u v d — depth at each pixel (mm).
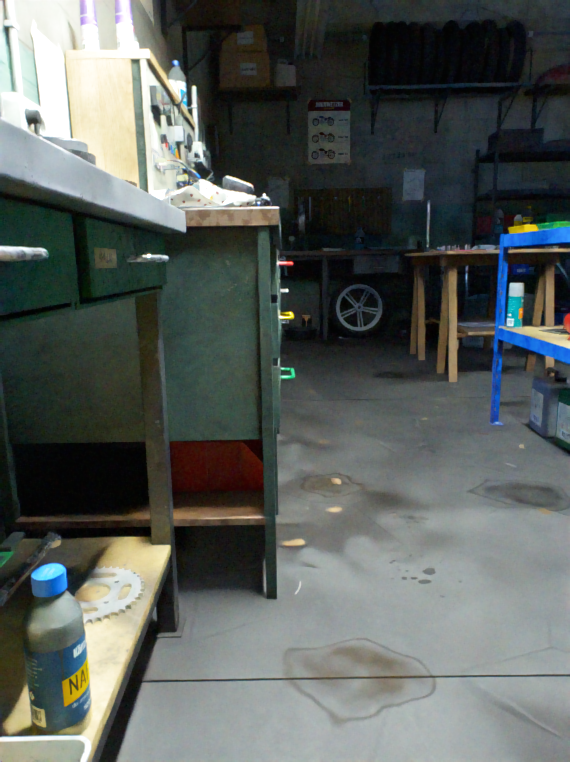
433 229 6057
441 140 5882
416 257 4443
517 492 1913
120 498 1412
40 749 625
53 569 684
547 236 2113
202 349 1230
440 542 1585
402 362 4376
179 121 2246
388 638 1188
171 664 1123
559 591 1345
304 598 1333
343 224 6027
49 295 540
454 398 3216
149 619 1000
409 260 5794
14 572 1081
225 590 1371
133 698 1038
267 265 1182
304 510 1803
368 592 1352
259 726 970
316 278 6154
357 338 5734
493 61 5203
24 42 1495
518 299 2516
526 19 5666
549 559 1487
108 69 1772
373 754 912
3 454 1261
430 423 2734
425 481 2021
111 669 817
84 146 754
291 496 1912
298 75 5759
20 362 1235
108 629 906
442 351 3886
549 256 3622
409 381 3688
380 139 5879
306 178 5953
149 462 1138
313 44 4947
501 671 1089
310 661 1124
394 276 6152
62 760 627
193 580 1417
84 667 698
